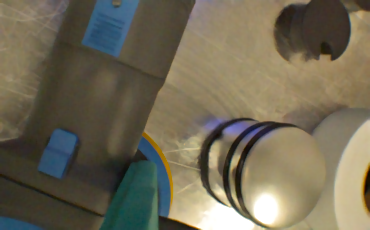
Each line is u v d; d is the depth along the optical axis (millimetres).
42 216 143
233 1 349
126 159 158
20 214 146
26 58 277
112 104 144
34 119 148
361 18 421
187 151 339
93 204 141
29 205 142
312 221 391
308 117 397
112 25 142
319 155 312
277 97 378
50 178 141
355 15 417
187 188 341
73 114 143
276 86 377
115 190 144
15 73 274
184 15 155
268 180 289
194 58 335
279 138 292
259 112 370
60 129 140
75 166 143
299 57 387
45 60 282
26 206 142
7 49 271
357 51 422
